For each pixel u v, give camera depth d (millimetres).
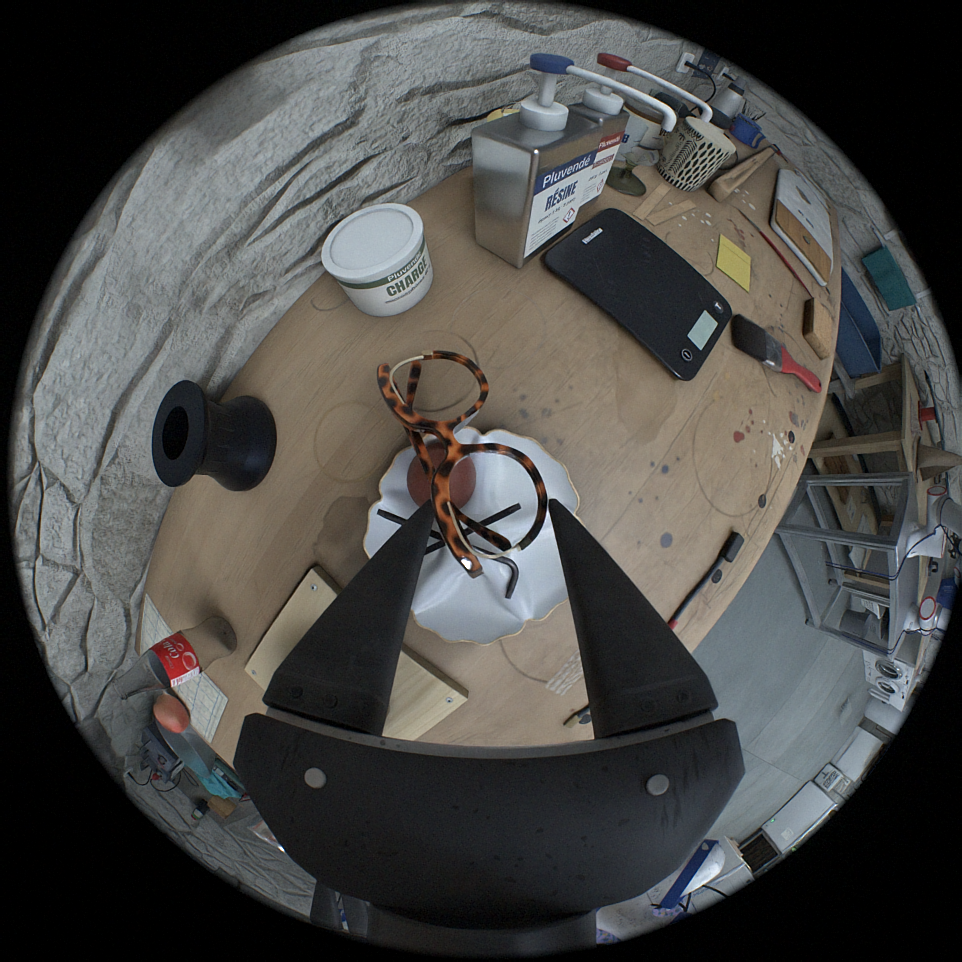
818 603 1210
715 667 1203
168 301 159
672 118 82
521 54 132
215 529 310
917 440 409
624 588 111
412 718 291
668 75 200
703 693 66
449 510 163
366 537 279
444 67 128
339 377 314
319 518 312
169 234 109
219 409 240
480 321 315
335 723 65
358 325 315
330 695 70
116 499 205
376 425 313
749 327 300
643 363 316
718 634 1206
